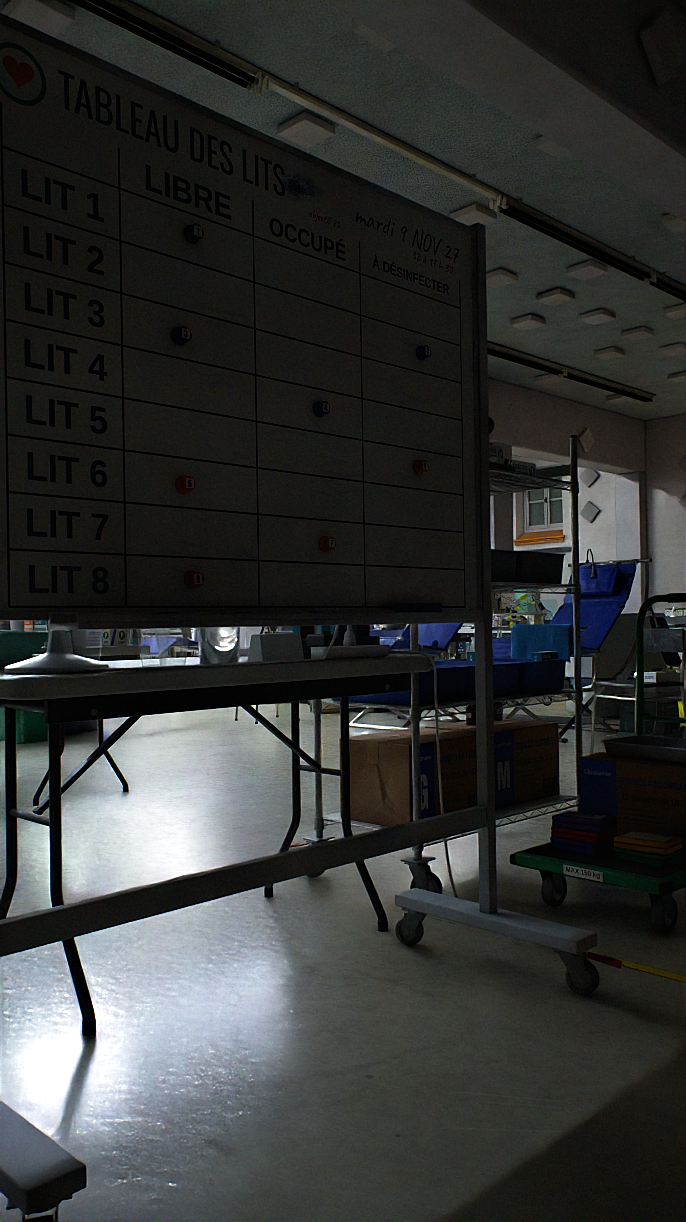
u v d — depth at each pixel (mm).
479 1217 1346
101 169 1592
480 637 2296
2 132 1473
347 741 2684
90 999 1986
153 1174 1463
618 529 16270
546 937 2138
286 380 1870
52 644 2005
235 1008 2083
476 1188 1413
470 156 6896
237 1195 1406
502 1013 2034
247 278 1806
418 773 2820
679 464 15647
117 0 5004
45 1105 1679
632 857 2601
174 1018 2036
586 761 2923
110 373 1596
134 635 19290
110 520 1591
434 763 2986
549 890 2745
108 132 1603
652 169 5480
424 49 4292
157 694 2066
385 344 2073
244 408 1795
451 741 3049
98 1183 1443
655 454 16024
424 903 2392
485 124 6460
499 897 2882
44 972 2322
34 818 2123
